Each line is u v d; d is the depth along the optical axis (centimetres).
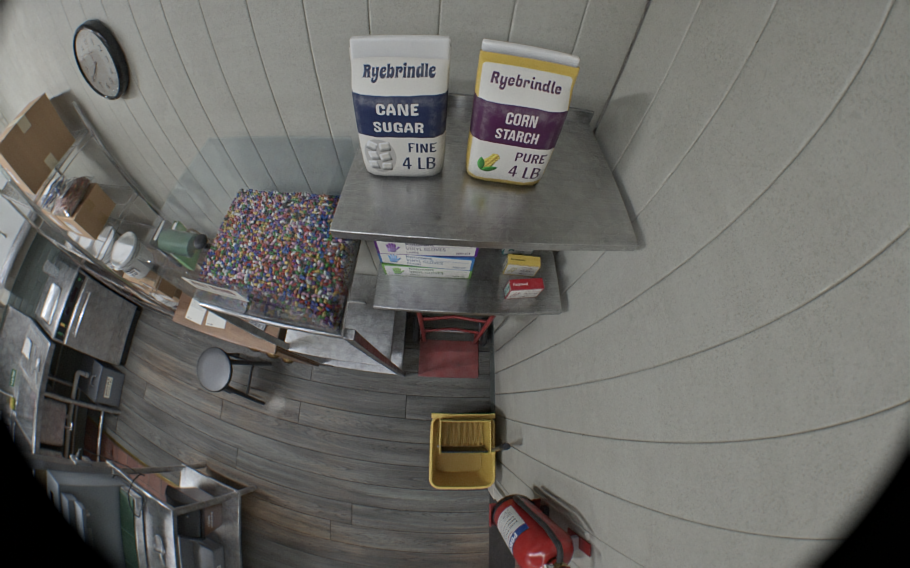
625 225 47.7
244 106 62.1
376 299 72.7
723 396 22.8
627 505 30.0
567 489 51.7
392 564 82.8
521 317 123.9
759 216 23.5
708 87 31.5
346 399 155.5
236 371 149.5
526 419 95.7
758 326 21.1
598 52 53.1
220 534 55.6
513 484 92.2
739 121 26.4
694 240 35.0
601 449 45.2
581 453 52.1
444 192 48.5
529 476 78.3
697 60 32.9
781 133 20.0
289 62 54.2
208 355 118.3
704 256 32.5
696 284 33.3
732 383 22.2
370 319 127.8
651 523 22.5
